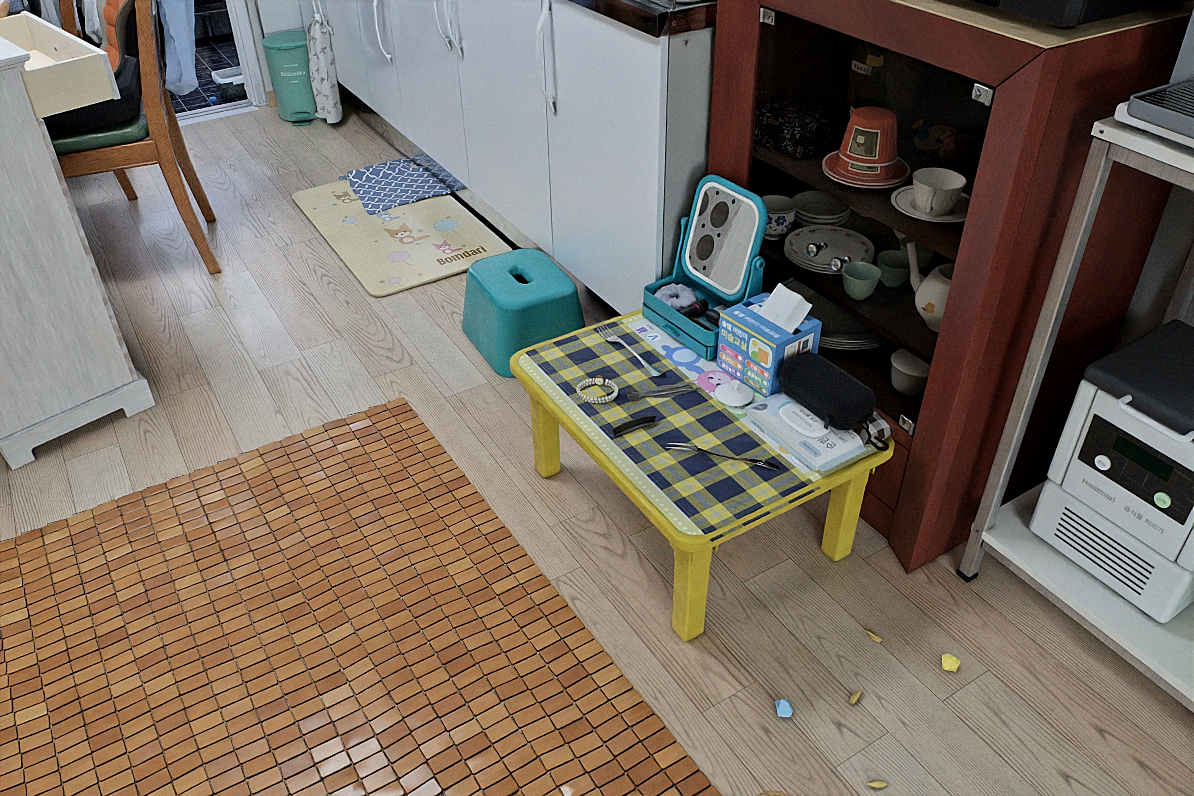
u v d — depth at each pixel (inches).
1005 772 54.07
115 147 90.76
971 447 61.60
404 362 88.27
